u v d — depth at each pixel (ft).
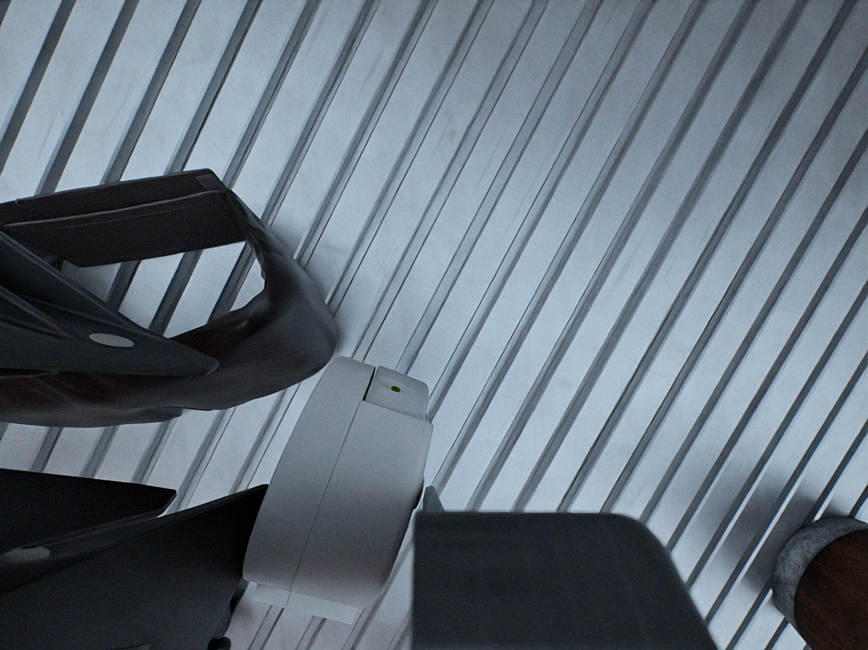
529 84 0.836
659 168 0.909
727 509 0.982
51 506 0.370
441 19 0.809
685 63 0.854
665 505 0.969
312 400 0.373
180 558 0.291
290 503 0.333
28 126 0.776
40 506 0.367
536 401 0.919
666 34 0.845
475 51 0.820
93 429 0.849
